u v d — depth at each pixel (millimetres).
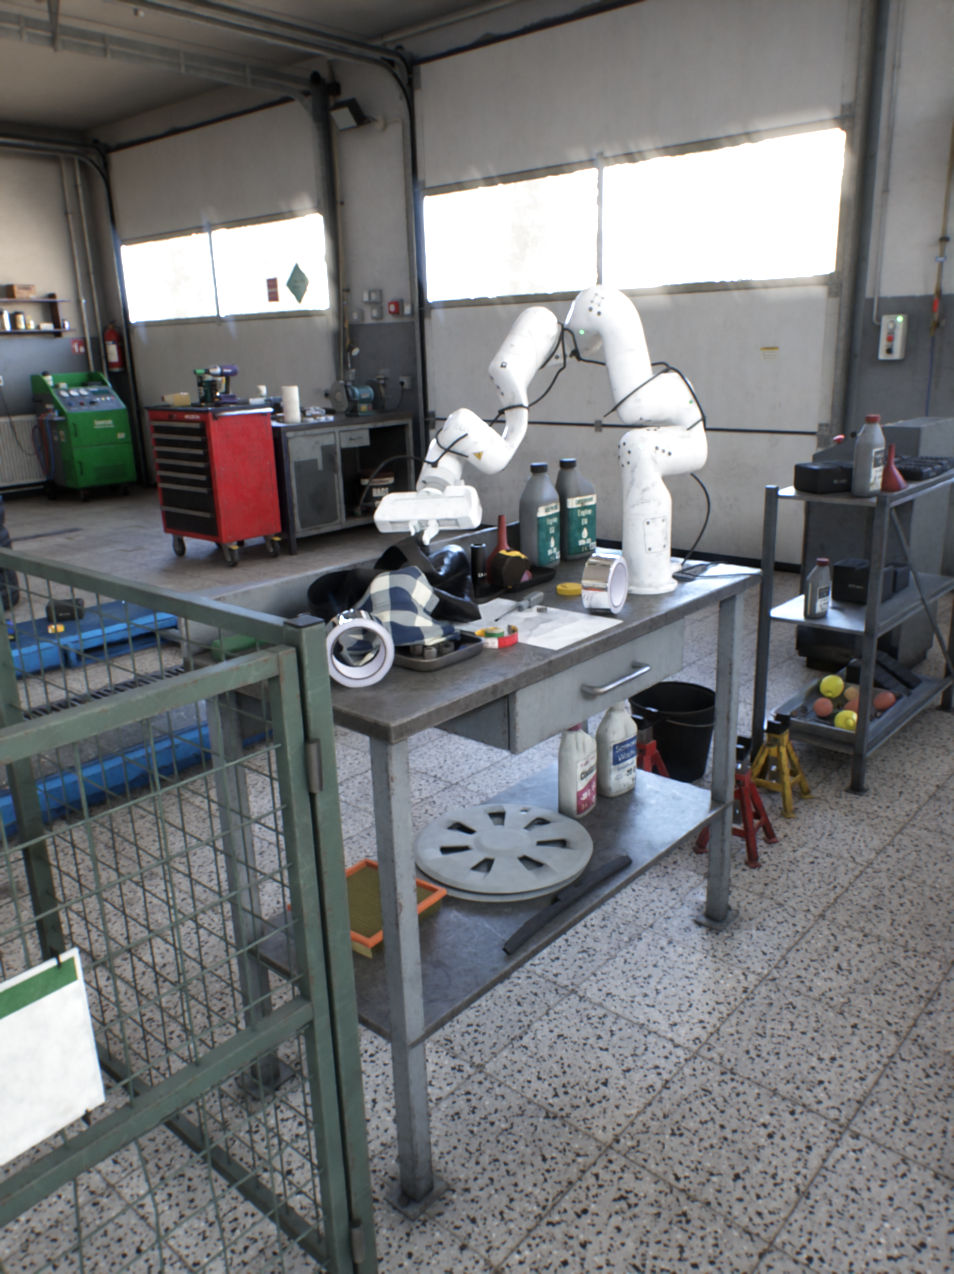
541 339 1861
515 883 1875
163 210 8749
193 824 2883
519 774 3148
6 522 8212
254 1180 1539
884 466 3194
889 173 4849
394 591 1606
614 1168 1645
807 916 2336
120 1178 1656
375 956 1701
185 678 973
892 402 5106
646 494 1861
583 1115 1759
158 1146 1720
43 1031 918
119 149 8958
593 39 5643
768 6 4974
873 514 3565
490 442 1832
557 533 2140
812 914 2344
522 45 5957
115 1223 1570
